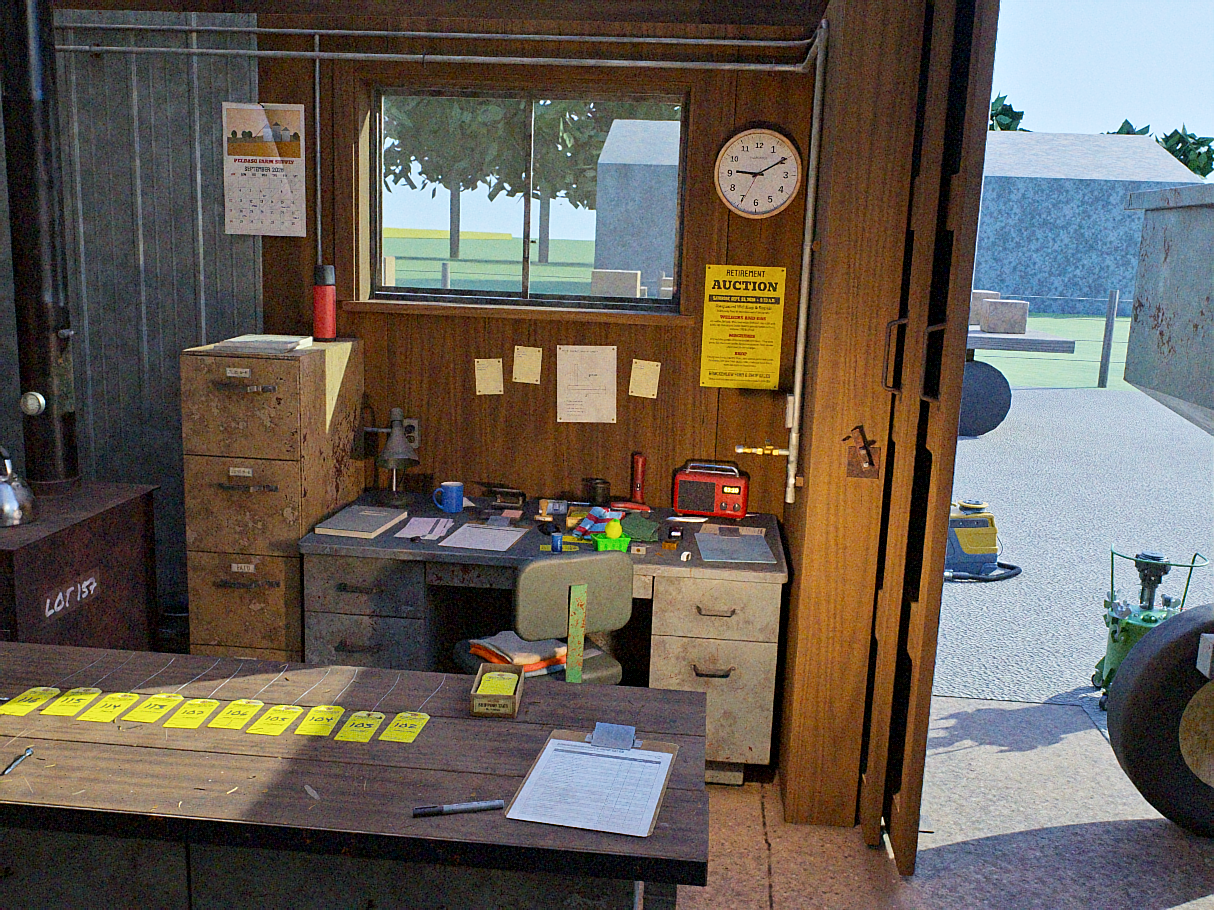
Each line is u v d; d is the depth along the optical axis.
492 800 1.744
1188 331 2.858
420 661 3.507
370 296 4.185
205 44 3.937
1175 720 3.279
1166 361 2.984
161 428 4.221
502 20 3.831
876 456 3.124
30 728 1.929
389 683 2.180
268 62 3.930
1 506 3.141
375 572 3.465
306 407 3.509
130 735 1.917
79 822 1.677
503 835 1.644
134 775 1.779
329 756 1.869
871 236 3.017
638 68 3.805
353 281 4.033
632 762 1.882
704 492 3.915
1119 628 4.223
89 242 4.110
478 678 2.133
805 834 3.297
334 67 3.897
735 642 3.402
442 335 4.057
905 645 3.147
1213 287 2.729
